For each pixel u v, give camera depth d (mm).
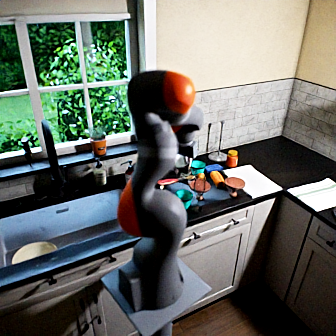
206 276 1933
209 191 1811
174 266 1137
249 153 2262
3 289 1216
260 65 2128
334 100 2081
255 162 2140
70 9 1493
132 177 1007
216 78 2002
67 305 1468
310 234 1758
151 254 1074
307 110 2292
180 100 944
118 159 1921
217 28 1840
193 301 1175
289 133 2491
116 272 1289
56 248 1603
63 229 1823
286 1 1984
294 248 1898
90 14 1535
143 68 1756
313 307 1871
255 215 1868
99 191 1819
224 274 2025
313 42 2127
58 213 1755
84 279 1434
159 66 1774
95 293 1511
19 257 1582
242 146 2366
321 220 1639
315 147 2303
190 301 1174
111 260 1405
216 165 2067
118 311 1673
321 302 1804
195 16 1739
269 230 2026
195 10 1723
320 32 2061
